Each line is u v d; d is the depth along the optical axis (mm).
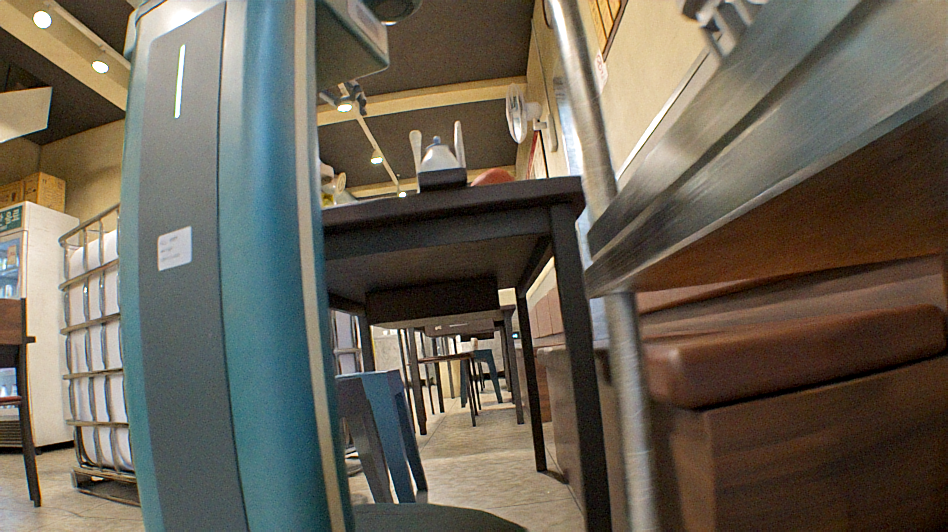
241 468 386
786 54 94
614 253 273
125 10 2541
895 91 65
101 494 1787
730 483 449
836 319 488
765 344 465
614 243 276
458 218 815
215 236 405
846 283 656
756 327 673
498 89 4340
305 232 439
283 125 424
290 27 444
